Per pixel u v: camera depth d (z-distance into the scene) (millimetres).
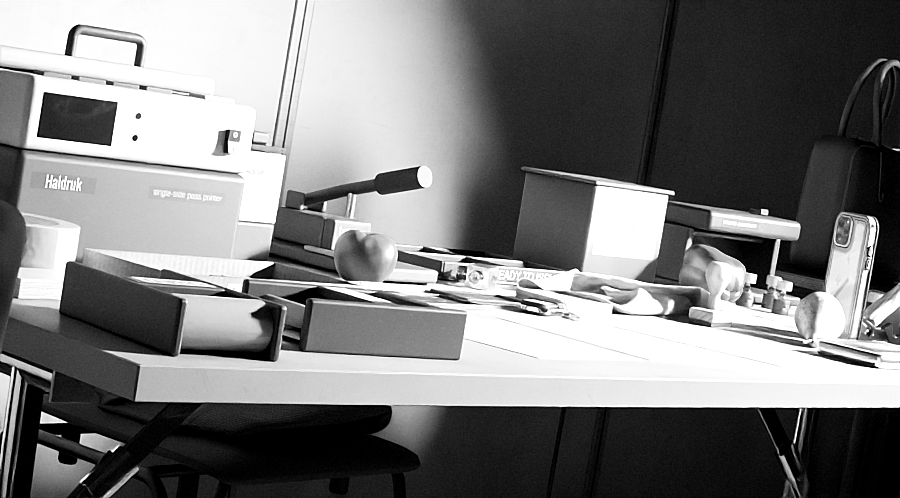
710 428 4536
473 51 3794
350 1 3552
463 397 1487
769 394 1772
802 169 4631
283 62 3465
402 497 2714
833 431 4912
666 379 1661
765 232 2668
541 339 1799
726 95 4377
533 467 4115
